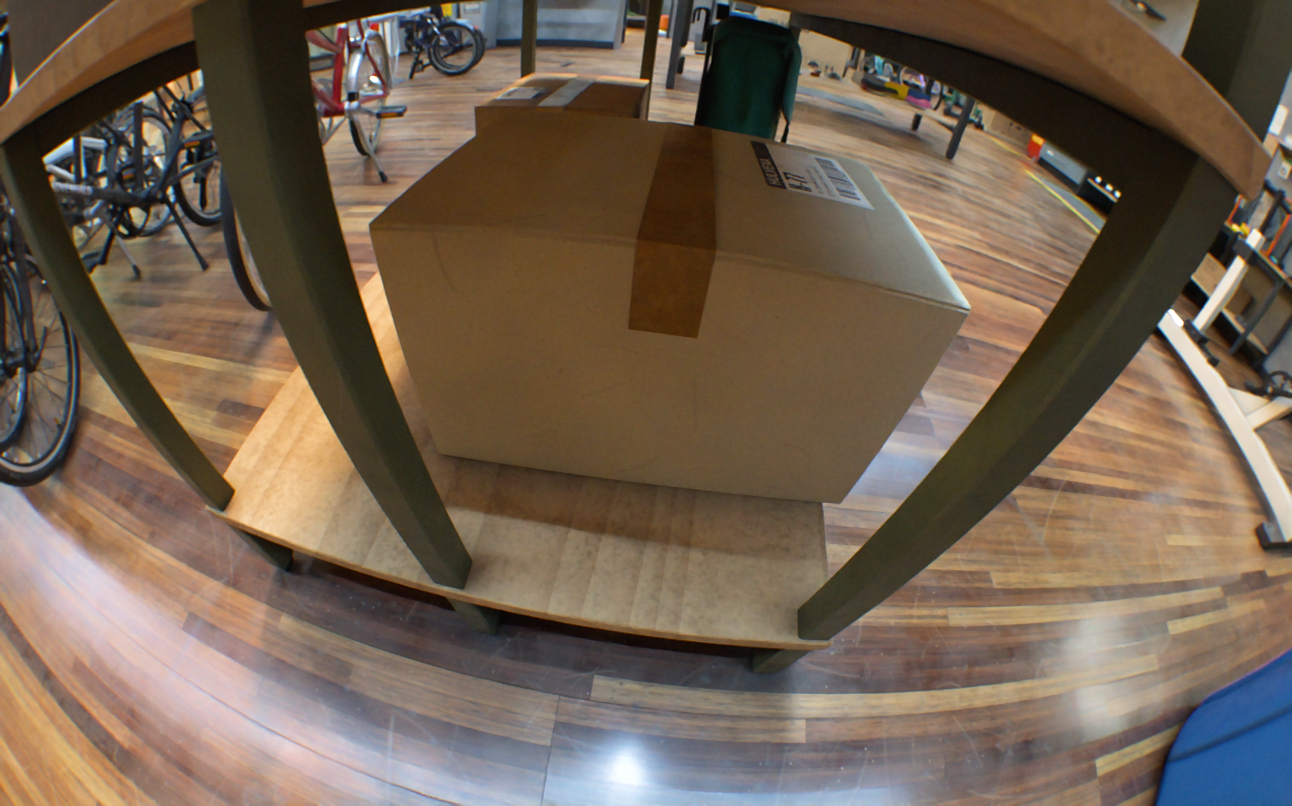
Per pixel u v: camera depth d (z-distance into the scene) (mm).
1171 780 329
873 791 412
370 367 204
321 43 760
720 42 627
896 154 2238
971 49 192
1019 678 506
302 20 94
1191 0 1460
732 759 435
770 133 741
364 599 488
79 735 206
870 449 413
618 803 390
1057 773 404
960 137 2408
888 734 459
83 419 521
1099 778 386
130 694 292
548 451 442
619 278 300
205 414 608
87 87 101
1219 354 1645
